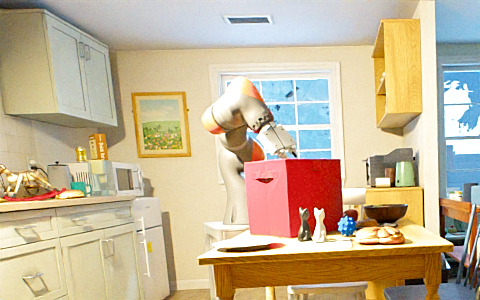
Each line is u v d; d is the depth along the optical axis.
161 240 3.696
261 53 3.926
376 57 3.890
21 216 2.074
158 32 3.420
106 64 3.464
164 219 4.070
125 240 3.064
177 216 4.075
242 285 1.346
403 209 1.997
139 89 3.894
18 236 2.053
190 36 3.542
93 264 2.658
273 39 3.701
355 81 4.019
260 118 1.621
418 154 3.375
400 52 3.060
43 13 2.751
